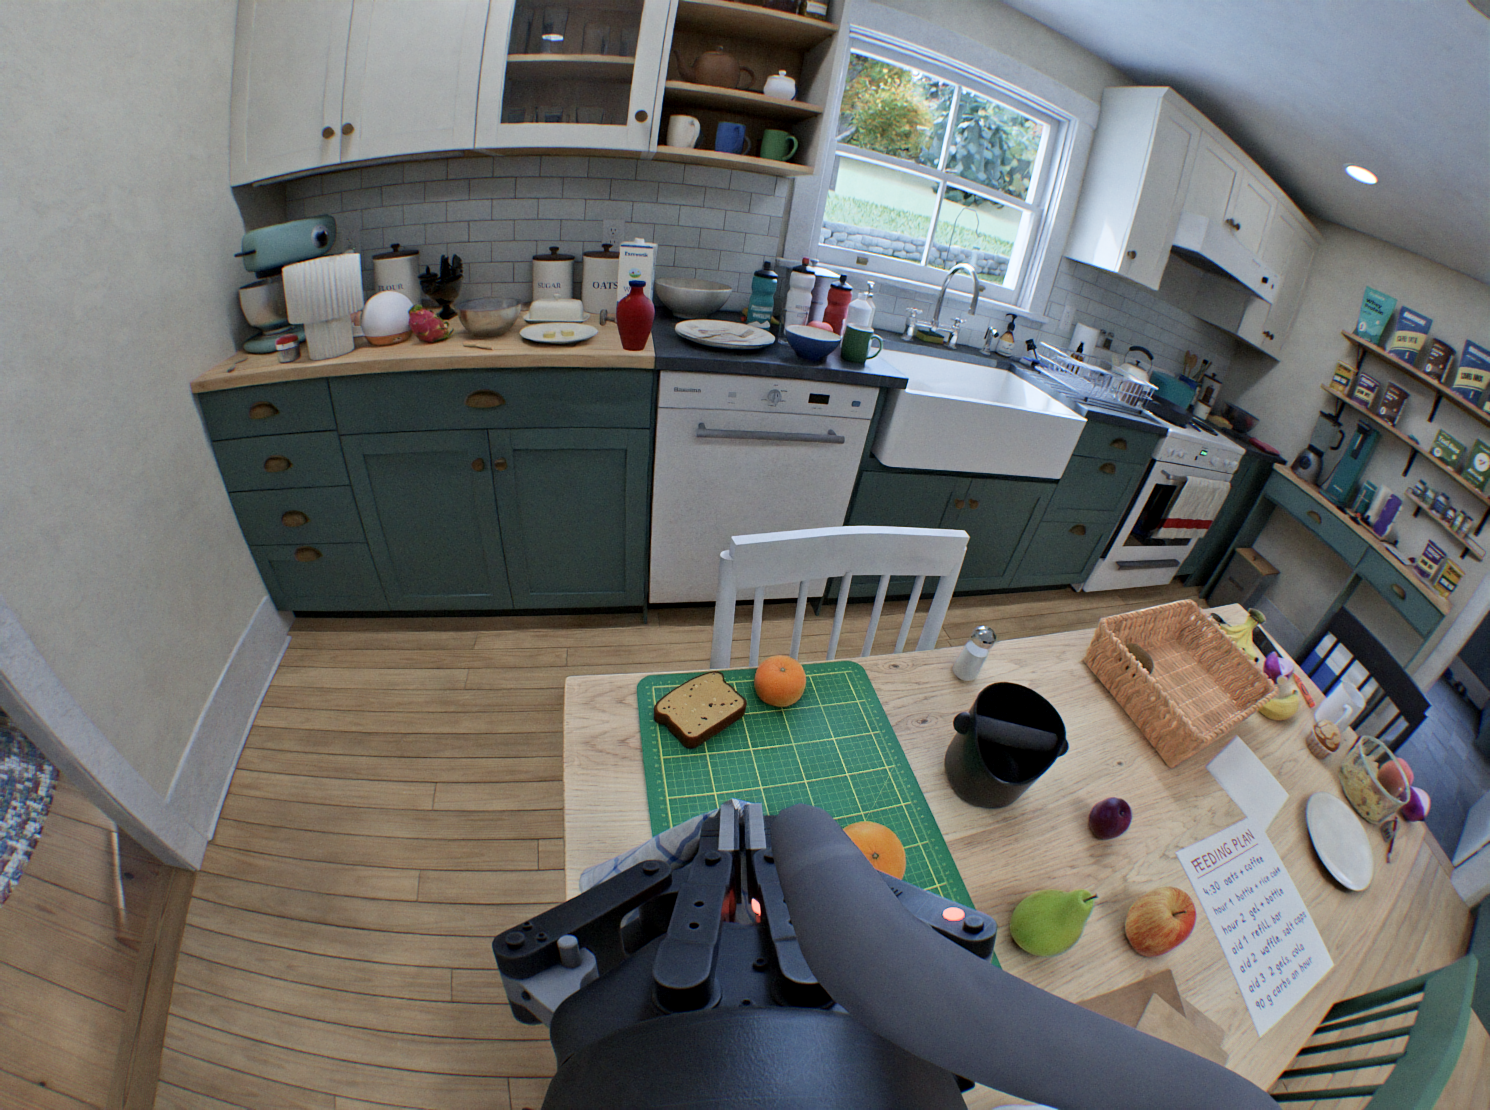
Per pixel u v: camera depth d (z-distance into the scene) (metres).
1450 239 0.761
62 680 0.436
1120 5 0.881
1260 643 0.883
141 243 0.545
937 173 1.619
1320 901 0.400
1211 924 0.408
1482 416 0.879
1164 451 1.786
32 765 0.582
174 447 0.818
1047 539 1.968
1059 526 1.928
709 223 1.553
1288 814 0.531
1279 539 2.186
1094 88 1.395
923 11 1.188
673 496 1.465
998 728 0.529
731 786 0.533
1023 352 2.100
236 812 0.881
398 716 1.273
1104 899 0.450
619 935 0.120
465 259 1.418
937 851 0.495
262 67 0.632
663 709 0.576
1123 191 1.477
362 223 1.233
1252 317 1.848
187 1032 0.411
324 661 1.345
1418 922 0.771
